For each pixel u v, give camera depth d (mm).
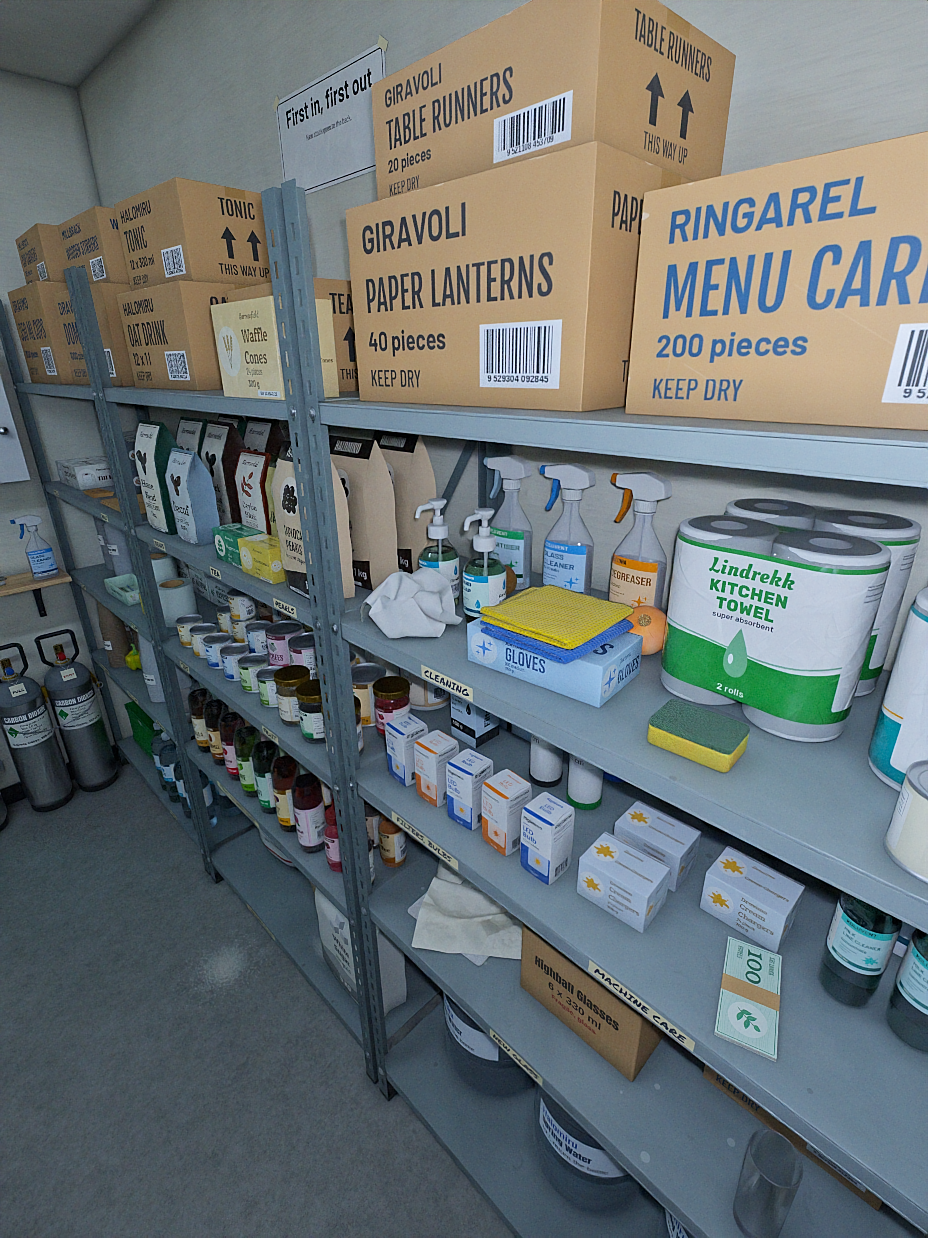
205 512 1534
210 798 2312
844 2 706
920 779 526
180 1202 1398
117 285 1652
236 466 1512
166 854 2391
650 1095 979
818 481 866
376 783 1181
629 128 639
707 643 749
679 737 680
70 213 2283
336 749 1203
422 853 1573
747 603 700
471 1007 1117
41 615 2565
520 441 663
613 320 684
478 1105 1465
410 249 782
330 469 995
